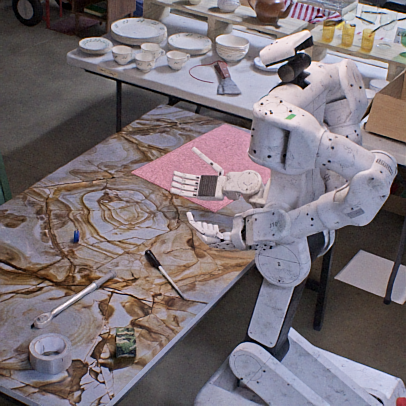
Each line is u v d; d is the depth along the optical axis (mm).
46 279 2694
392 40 4578
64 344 2395
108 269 2753
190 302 2639
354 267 4195
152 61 4055
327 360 2908
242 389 3156
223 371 3003
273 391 2822
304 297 3984
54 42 6266
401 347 3734
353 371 3023
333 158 2175
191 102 4003
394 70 4009
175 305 2623
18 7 6444
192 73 4100
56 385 2319
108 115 5371
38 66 5911
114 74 4103
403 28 4496
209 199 2952
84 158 3320
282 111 2218
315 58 4231
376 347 3725
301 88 2431
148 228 2954
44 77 5773
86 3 6382
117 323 2541
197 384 3484
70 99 5525
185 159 3347
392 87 3767
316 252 2626
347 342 3742
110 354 2430
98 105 5476
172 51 4150
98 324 2532
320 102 2475
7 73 5793
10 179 4692
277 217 2339
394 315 3911
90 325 2527
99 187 3154
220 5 4366
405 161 3558
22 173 4750
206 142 3468
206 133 3531
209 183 2954
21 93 5558
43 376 2344
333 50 4413
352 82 2574
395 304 3977
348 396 2894
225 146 3449
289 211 2486
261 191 2893
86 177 3207
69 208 3030
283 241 2356
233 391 3145
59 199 3074
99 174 3229
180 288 2693
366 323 3854
